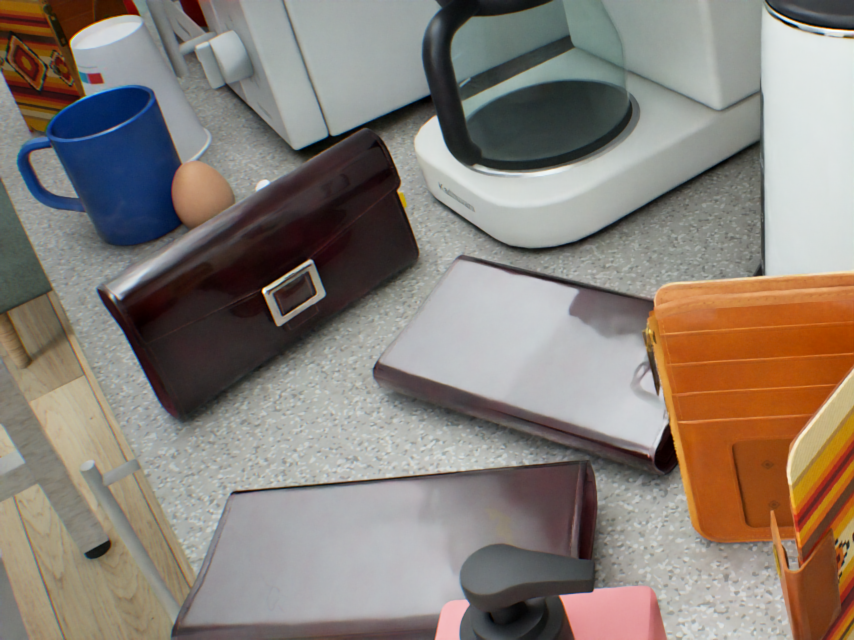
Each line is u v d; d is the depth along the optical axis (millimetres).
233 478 705
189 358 735
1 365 1739
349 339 797
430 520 609
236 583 592
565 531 593
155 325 709
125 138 879
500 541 593
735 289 536
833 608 510
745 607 588
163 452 731
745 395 563
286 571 595
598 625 425
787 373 554
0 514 2071
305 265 772
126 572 1926
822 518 484
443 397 708
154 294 706
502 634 385
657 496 653
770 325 541
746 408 567
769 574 602
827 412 465
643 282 804
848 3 576
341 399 749
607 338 700
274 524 620
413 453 703
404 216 828
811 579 485
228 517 627
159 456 729
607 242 846
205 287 728
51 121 898
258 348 770
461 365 714
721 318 541
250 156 1016
